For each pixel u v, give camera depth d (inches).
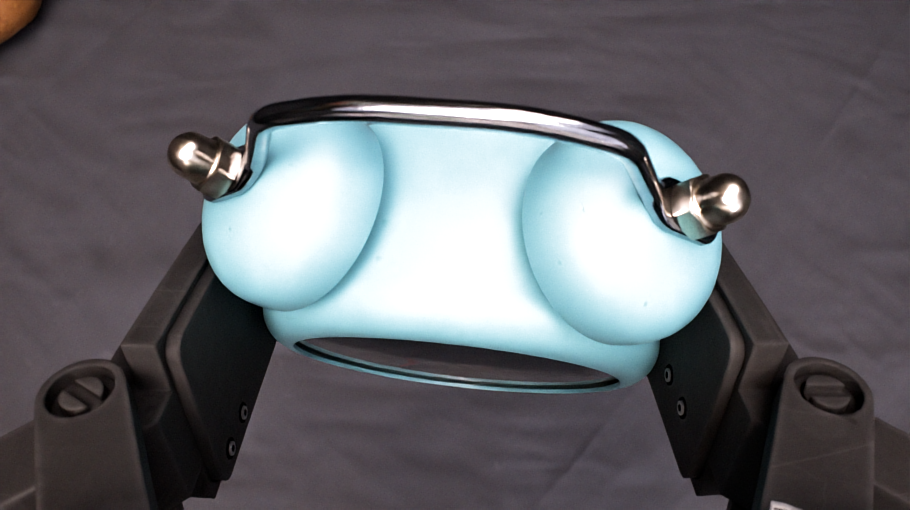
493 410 13.47
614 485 13.20
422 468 13.07
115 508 2.23
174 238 13.99
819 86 16.17
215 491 3.62
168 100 14.86
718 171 15.26
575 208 2.89
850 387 2.91
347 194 3.04
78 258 13.72
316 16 15.69
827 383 2.89
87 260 13.73
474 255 3.30
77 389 2.86
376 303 3.32
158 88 14.93
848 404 2.84
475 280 3.26
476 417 13.41
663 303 2.95
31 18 14.61
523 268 3.32
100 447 2.49
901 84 16.46
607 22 16.17
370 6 15.85
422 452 13.16
